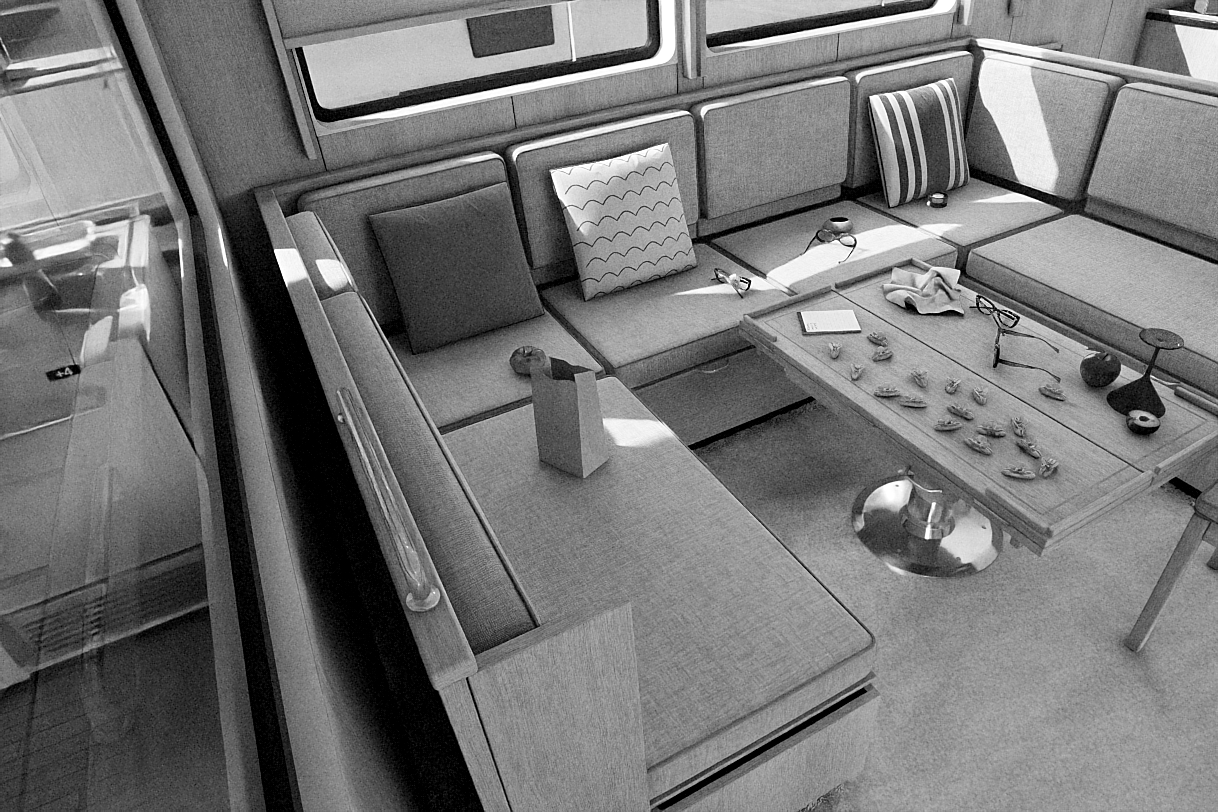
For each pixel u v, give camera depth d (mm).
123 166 3926
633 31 4505
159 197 3381
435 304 2100
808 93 2563
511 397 1948
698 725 1179
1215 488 1460
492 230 2134
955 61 2800
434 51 4060
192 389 1740
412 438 1115
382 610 1979
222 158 1966
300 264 1590
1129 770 1490
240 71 1885
